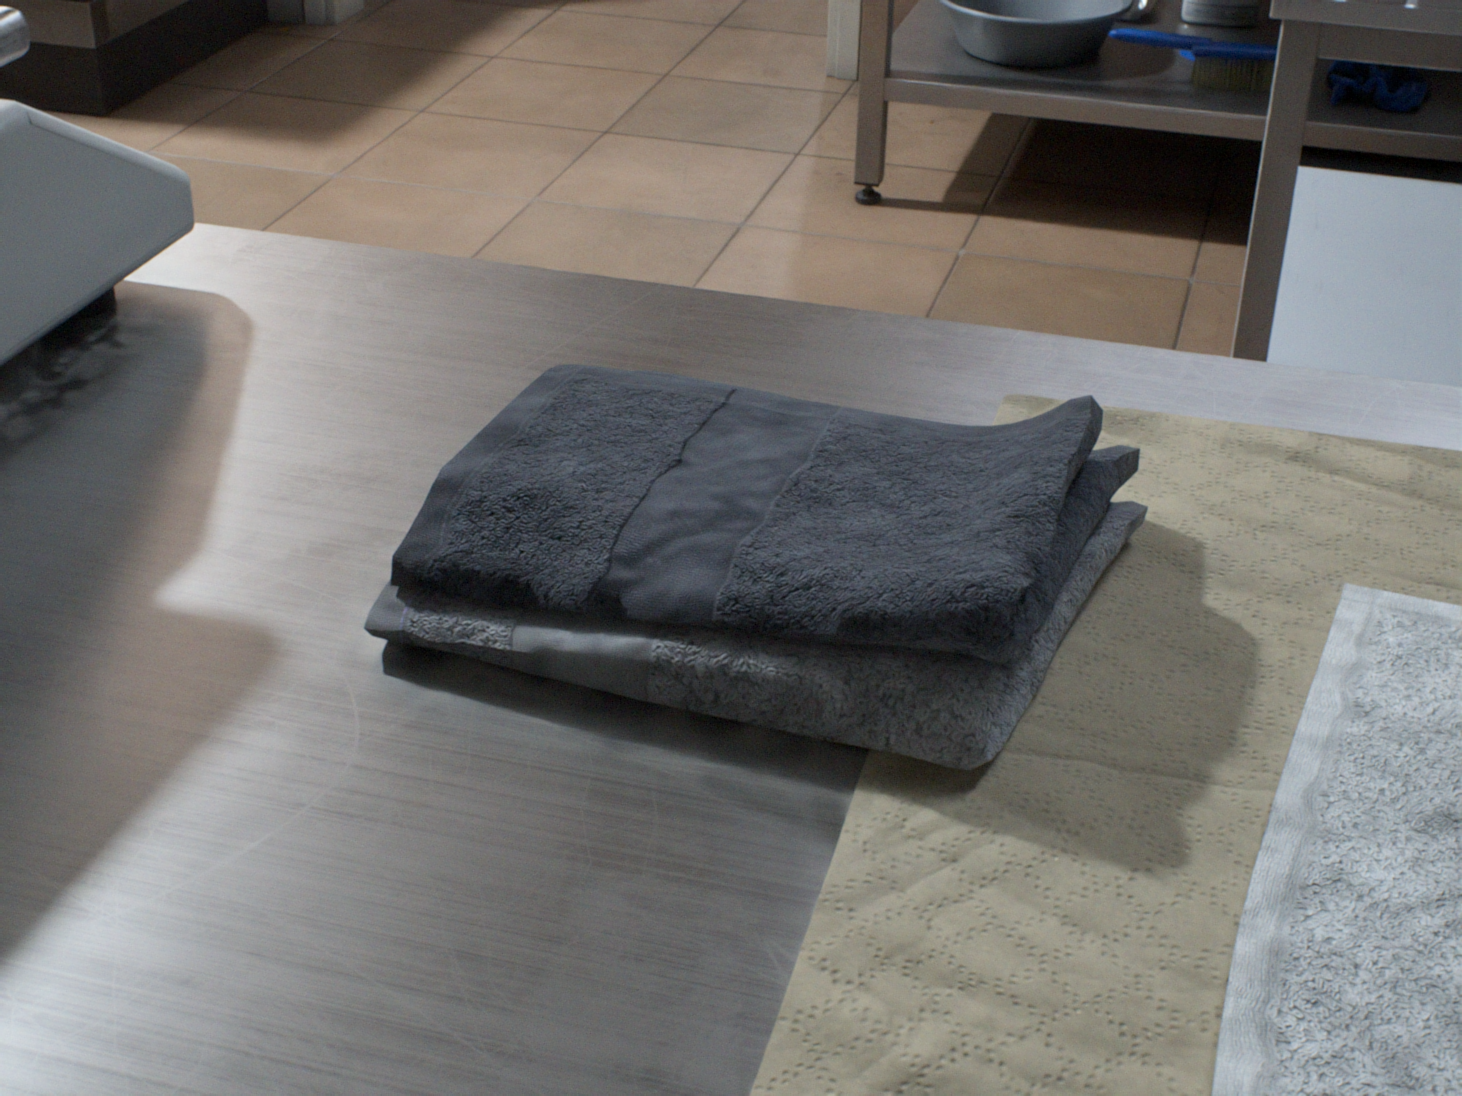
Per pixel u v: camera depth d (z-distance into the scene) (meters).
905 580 0.466
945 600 0.458
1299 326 2.217
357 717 0.478
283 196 3.141
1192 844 0.440
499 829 0.443
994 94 3.008
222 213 3.076
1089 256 2.983
